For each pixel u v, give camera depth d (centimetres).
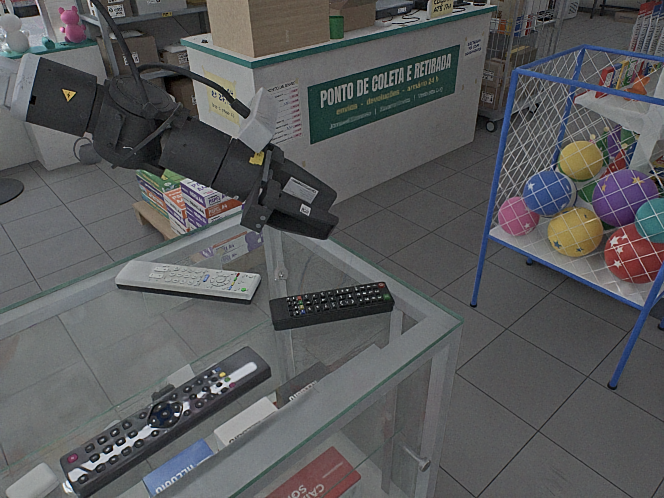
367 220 276.7
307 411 55.8
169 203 241.0
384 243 257.8
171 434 50.6
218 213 215.3
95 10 316.2
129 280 71.3
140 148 47.0
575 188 186.9
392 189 305.6
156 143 47.5
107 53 330.8
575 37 618.7
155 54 354.6
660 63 222.4
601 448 159.7
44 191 314.2
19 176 332.7
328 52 242.4
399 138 306.1
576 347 195.5
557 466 155.0
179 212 233.7
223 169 48.6
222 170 48.6
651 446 159.9
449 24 292.2
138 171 265.7
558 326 205.3
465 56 314.9
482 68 332.7
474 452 159.6
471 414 171.4
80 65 324.5
